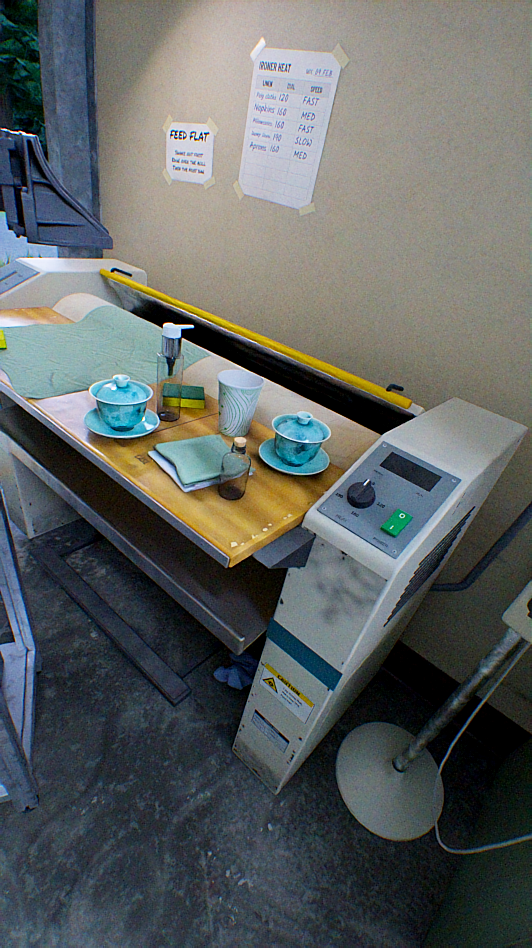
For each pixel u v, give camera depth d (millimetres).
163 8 1091
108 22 1213
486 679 862
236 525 608
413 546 597
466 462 681
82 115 1379
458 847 1099
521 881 753
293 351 935
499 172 797
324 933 930
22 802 975
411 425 758
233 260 1252
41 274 1173
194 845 1015
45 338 1028
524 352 881
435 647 1314
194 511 617
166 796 1083
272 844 1041
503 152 782
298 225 1086
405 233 937
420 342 1005
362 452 782
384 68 847
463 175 833
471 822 1150
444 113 815
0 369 866
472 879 939
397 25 807
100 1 1202
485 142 793
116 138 1359
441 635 1283
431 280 940
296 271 1138
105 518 945
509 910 723
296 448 697
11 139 432
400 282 983
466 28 748
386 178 920
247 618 836
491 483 877
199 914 922
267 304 1235
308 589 707
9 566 985
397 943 934
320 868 1020
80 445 706
